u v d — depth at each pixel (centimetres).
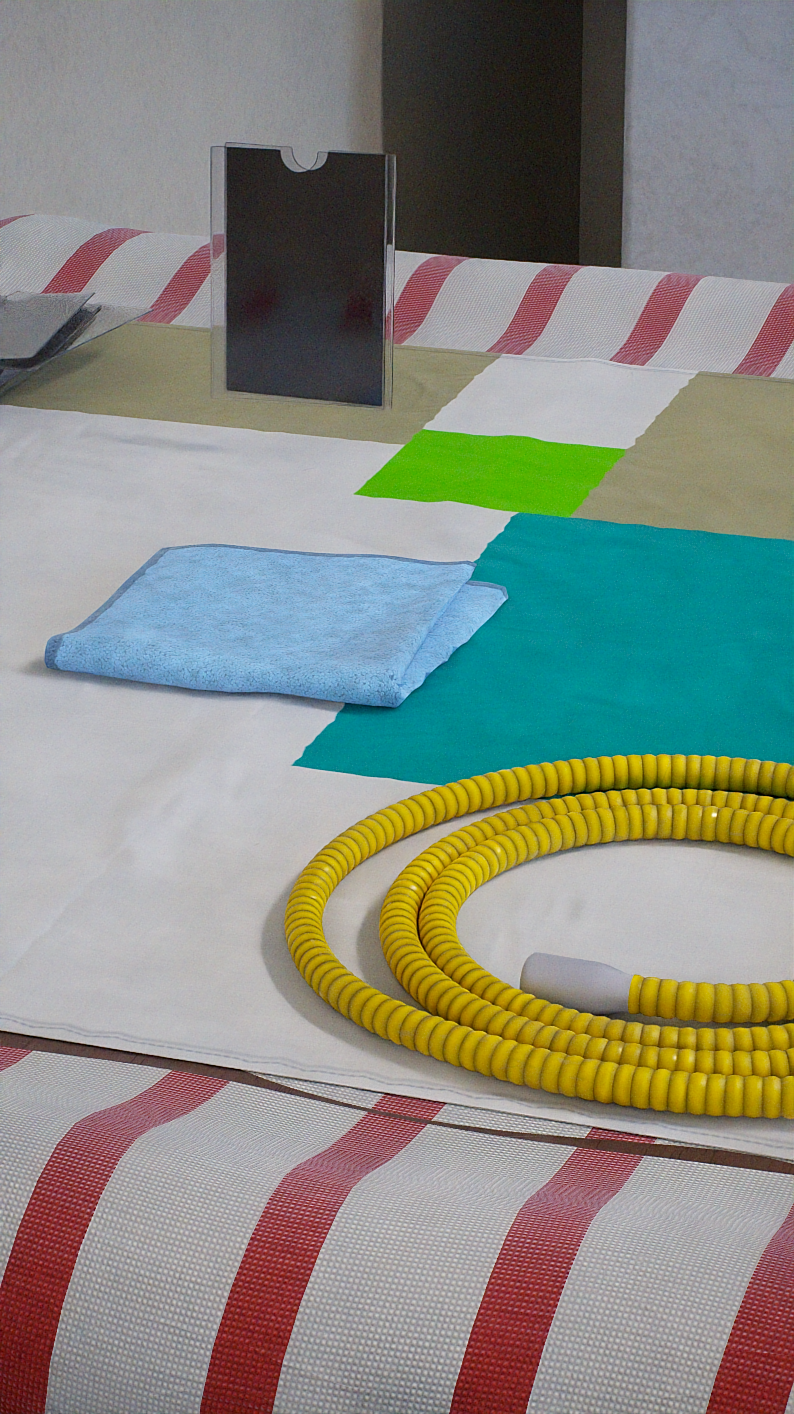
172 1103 87.1
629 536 128.6
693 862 101.0
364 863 101.1
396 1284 76.7
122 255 164.2
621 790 106.1
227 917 97.6
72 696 113.7
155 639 115.0
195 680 113.5
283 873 100.4
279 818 104.2
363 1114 87.0
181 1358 76.6
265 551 124.4
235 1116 86.5
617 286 157.0
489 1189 81.4
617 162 317.6
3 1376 77.9
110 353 152.3
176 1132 83.7
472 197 285.7
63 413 143.9
